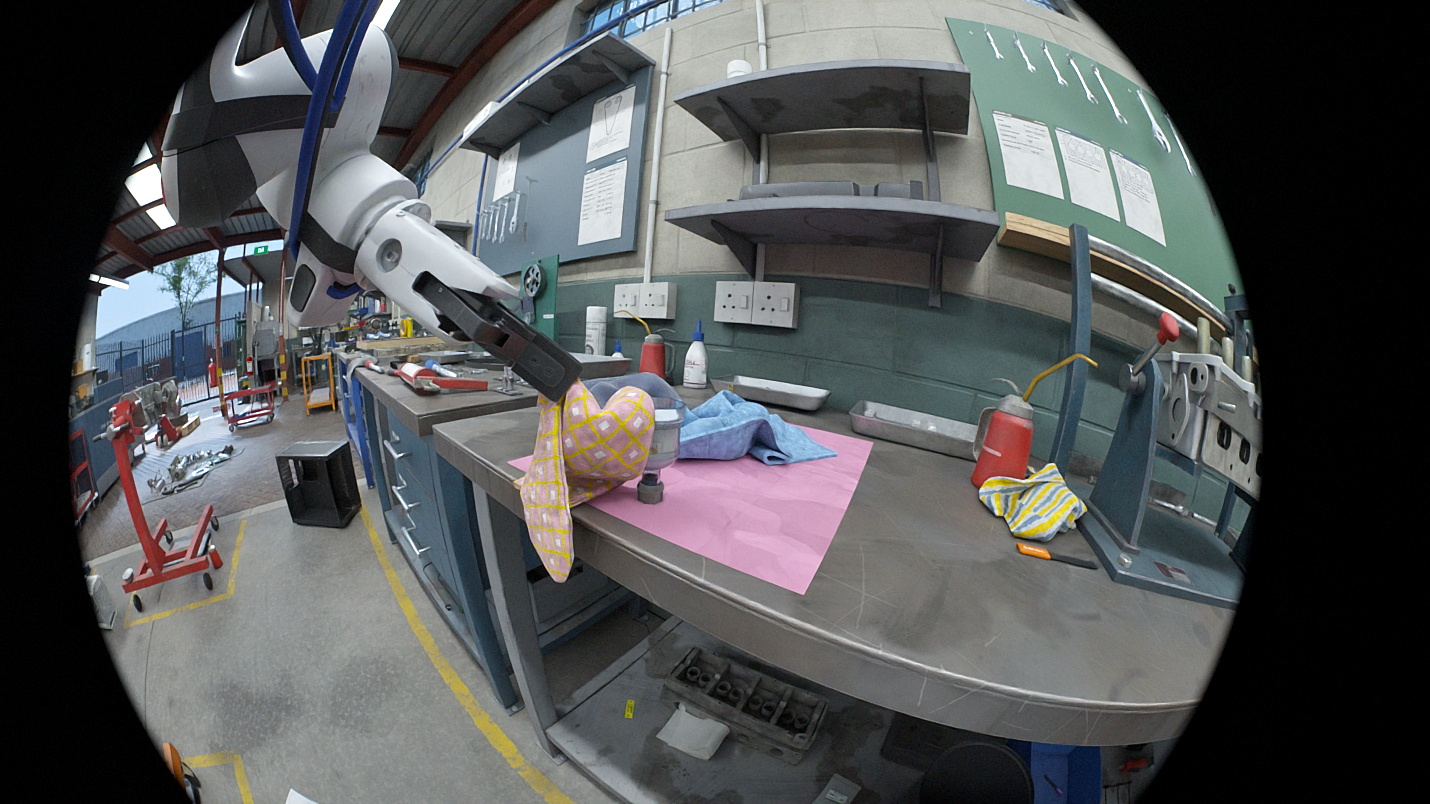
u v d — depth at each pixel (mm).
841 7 432
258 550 1059
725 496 313
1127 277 235
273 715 411
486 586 783
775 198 545
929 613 162
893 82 368
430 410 537
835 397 793
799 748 560
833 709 716
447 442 424
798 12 511
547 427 250
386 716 653
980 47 256
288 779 254
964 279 552
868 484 353
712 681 732
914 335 652
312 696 574
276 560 1064
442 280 169
